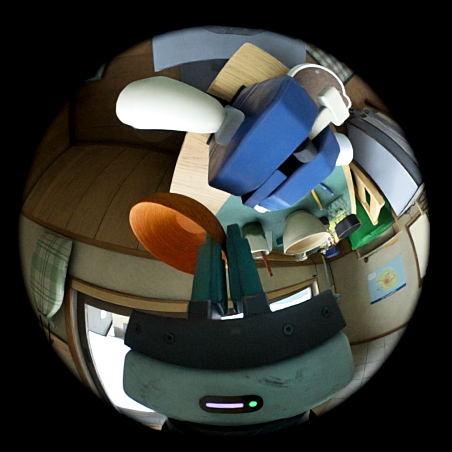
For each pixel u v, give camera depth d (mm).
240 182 74
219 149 81
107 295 218
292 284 695
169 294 348
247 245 78
